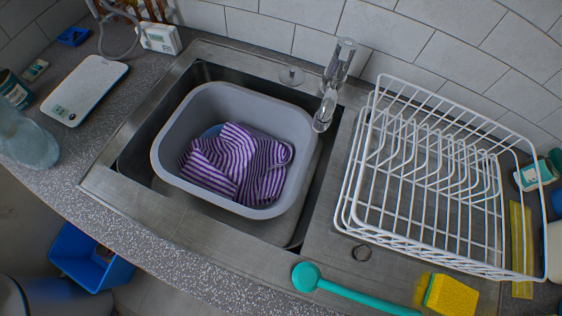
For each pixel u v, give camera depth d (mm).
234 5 529
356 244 388
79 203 378
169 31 519
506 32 330
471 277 362
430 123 537
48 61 552
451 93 503
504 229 389
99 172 409
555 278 322
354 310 334
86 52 575
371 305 309
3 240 576
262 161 603
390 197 435
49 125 451
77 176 402
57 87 485
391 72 531
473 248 391
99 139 446
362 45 503
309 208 479
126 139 449
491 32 347
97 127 459
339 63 456
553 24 264
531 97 400
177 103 576
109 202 384
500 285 353
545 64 328
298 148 590
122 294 1005
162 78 537
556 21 256
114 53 576
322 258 373
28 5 462
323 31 510
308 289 323
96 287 813
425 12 380
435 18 380
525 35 313
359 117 495
